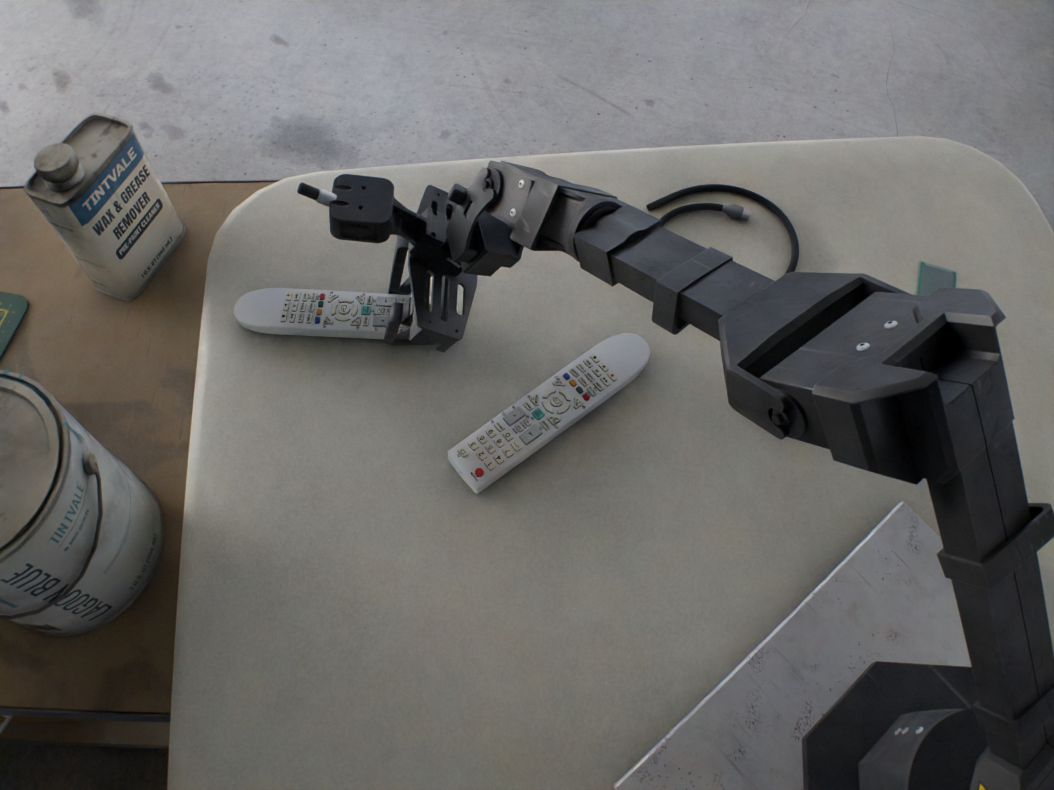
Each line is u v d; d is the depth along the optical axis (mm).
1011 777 394
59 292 833
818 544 652
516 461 663
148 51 2100
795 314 390
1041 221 840
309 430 690
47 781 1239
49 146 691
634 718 582
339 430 691
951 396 315
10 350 796
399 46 2130
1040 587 367
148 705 638
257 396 704
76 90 2021
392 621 612
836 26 2254
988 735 403
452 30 2170
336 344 733
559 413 681
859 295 407
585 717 581
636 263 464
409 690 587
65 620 628
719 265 443
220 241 792
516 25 2189
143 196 784
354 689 586
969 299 339
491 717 580
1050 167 2016
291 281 767
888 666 580
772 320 391
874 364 326
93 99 2005
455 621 614
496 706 584
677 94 2075
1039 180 1989
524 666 598
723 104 2064
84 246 747
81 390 777
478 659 600
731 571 639
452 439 690
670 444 693
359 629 608
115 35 2132
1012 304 781
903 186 855
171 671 653
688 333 750
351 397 707
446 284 667
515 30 2178
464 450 661
